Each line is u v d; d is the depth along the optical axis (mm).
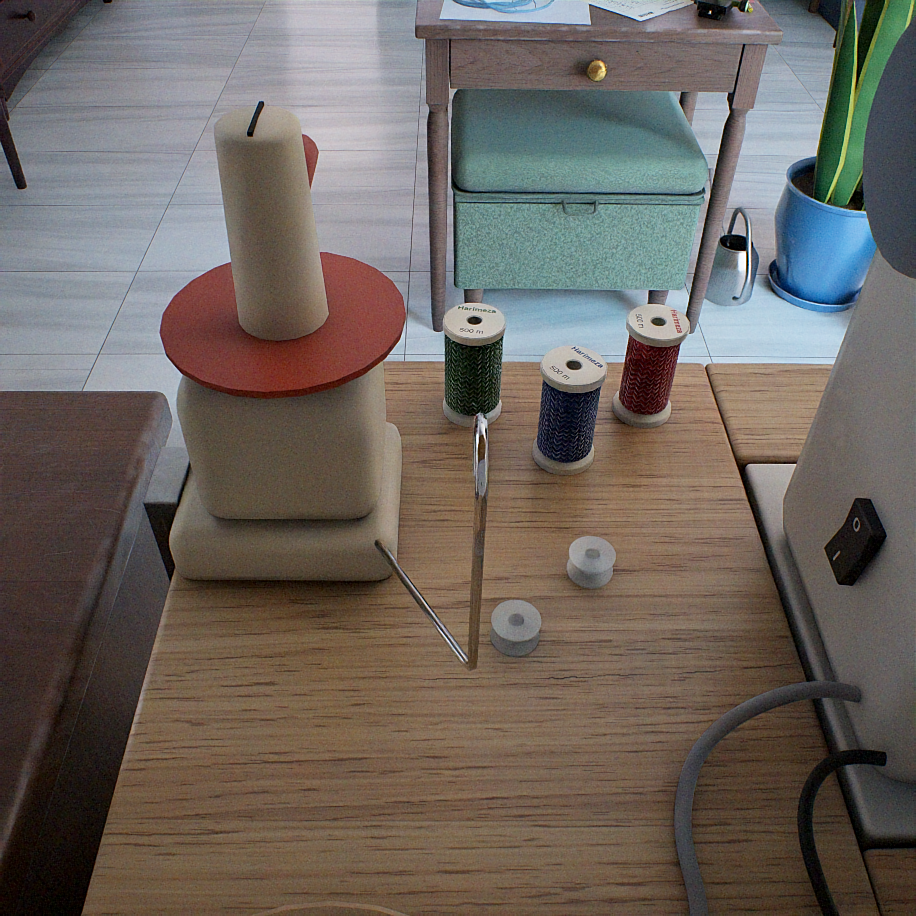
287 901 295
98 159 2357
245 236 300
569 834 312
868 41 1570
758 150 2436
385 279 356
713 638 372
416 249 2038
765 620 379
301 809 318
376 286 352
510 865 304
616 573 397
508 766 331
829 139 1673
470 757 333
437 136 1517
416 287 1925
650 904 295
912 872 303
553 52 1422
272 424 334
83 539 434
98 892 295
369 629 374
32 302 1874
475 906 294
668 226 1647
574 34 1386
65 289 1910
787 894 298
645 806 320
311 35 3046
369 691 353
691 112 1826
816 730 342
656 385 450
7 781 344
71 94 2673
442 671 360
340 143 2432
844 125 1637
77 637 395
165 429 514
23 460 473
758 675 360
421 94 2681
